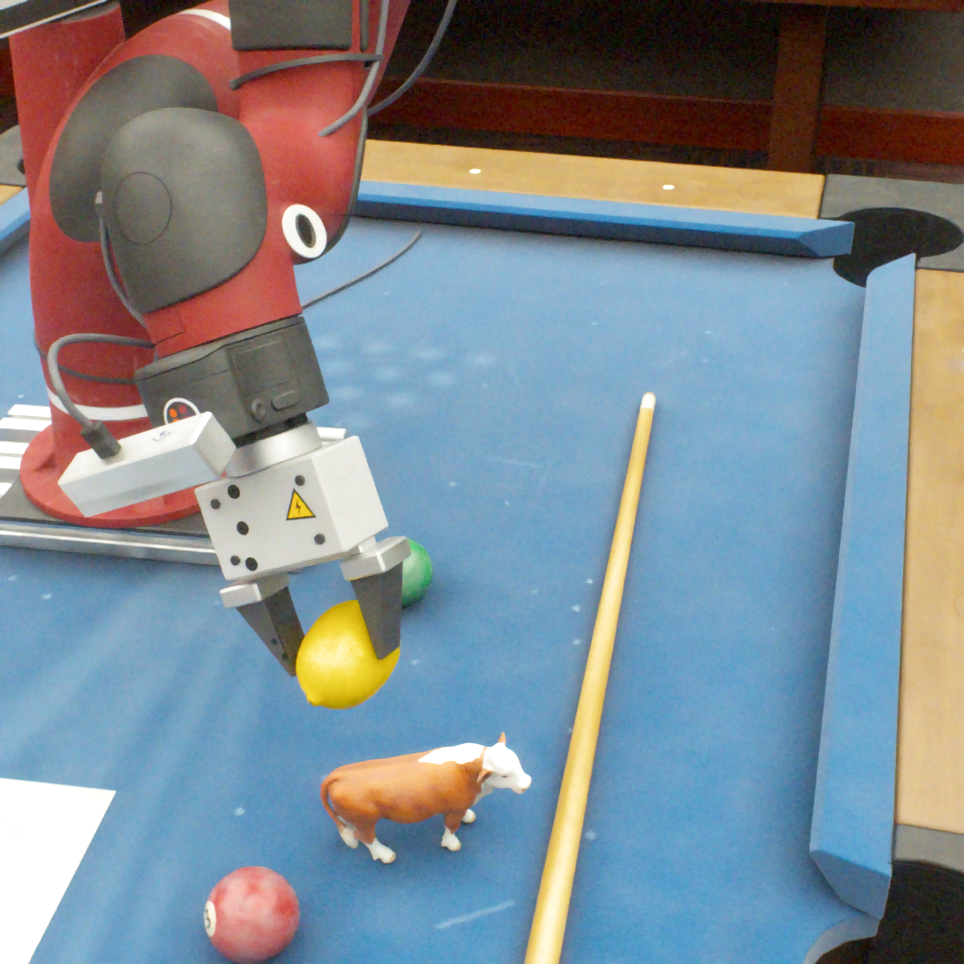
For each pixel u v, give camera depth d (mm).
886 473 1225
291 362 770
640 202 1727
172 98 995
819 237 1658
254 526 790
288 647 822
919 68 3833
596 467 1319
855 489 1206
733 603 1149
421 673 1085
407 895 909
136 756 1017
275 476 776
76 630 1136
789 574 1179
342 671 794
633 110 4094
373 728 1037
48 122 1048
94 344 1110
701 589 1165
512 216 1727
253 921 835
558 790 982
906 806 906
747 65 3947
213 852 942
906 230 1707
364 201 1765
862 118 3937
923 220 1690
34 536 1218
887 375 1366
